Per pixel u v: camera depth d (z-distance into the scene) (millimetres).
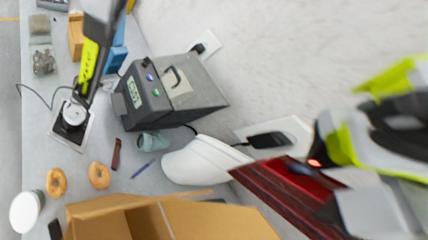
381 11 287
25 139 473
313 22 326
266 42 369
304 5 333
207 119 475
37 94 540
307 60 331
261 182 215
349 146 147
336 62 311
